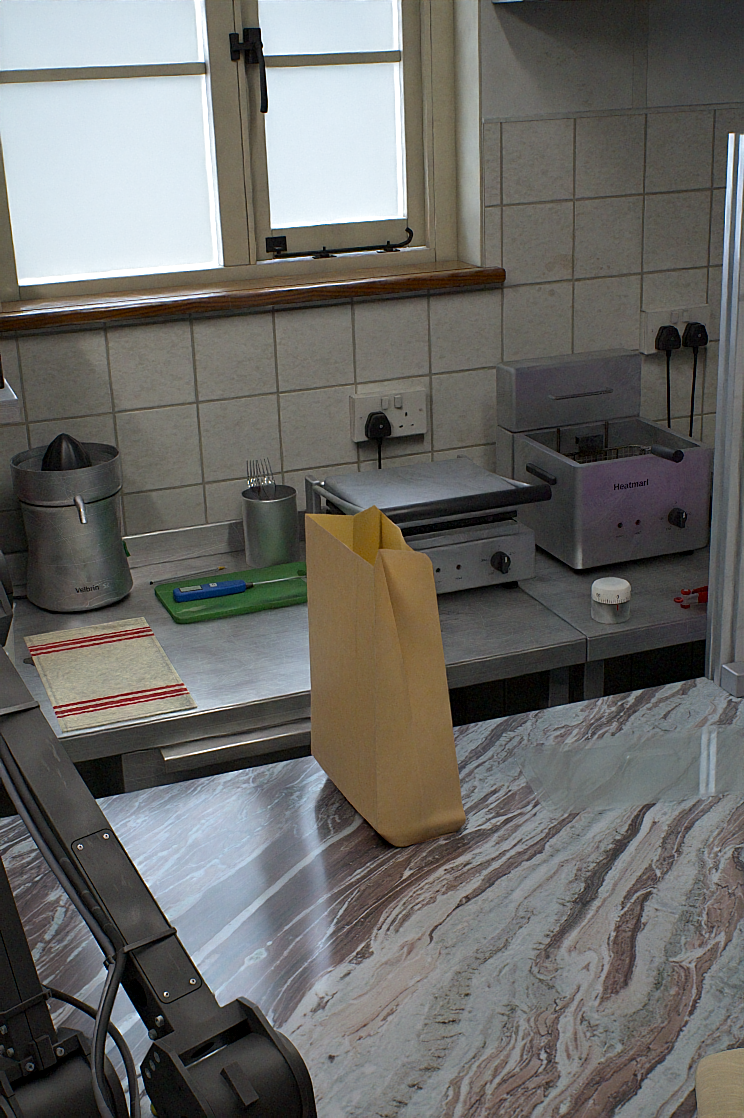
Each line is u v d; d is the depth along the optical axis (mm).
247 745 2065
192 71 2561
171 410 2592
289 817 1775
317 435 2707
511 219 2712
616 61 2698
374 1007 1421
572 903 1578
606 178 2757
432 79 2697
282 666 2186
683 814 1748
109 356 2524
